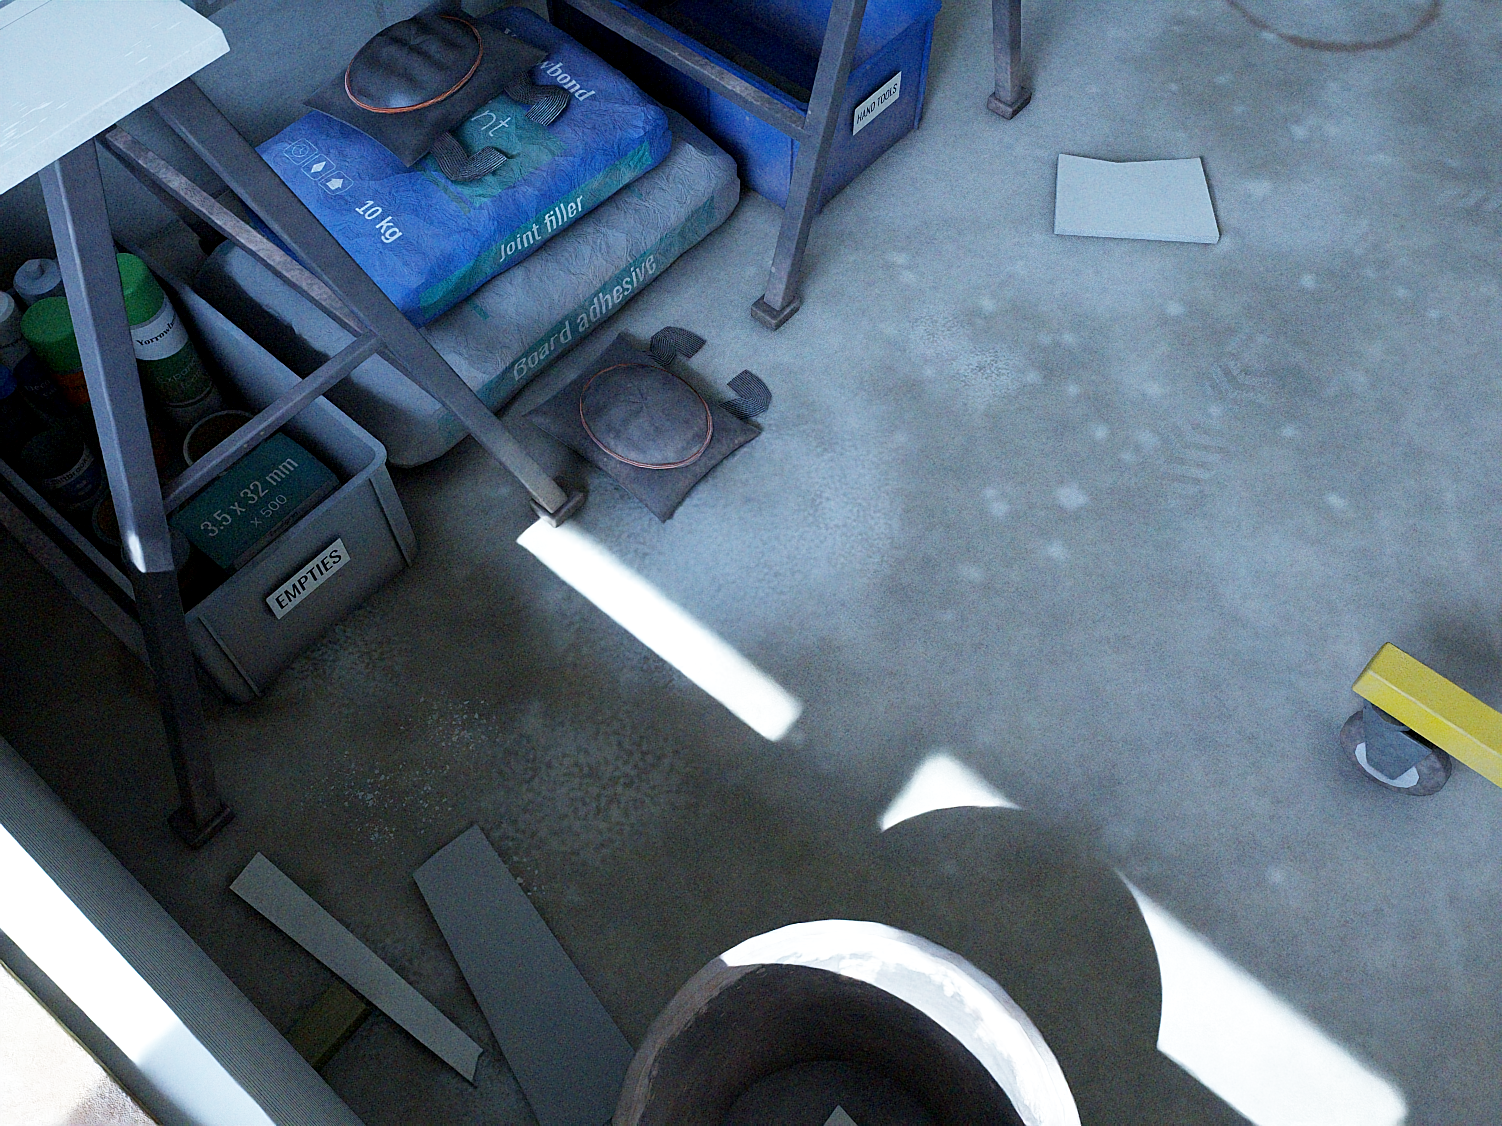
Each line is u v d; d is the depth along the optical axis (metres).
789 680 1.362
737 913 1.242
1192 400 1.540
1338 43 1.848
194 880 1.260
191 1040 0.658
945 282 1.631
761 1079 1.163
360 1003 1.178
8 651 1.383
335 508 1.274
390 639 1.388
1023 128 1.766
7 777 0.996
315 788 1.306
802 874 1.261
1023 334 1.590
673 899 1.249
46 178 0.774
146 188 1.621
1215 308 1.609
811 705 1.348
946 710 1.345
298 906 1.235
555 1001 1.191
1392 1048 1.180
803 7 1.782
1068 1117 0.899
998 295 1.621
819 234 1.672
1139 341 1.584
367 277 1.007
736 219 1.686
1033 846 1.274
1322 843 1.274
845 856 1.269
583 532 1.453
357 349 1.060
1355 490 1.476
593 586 1.419
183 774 1.207
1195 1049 1.180
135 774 1.314
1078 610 1.402
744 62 1.791
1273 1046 1.181
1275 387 1.549
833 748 1.325
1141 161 1.735
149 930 0.943
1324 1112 1.153
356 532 1.323
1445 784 1.303
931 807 1.294
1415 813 1.289
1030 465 1.495
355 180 1.401
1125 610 1.402
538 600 1.410
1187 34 1.859
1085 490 1.478
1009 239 1.667
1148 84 1.808
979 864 1.265
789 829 1.283
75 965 0.676
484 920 1.228
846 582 1.420
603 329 1.596
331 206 1.381
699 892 1.252
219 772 1.315
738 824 1.286
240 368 1.435
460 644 1.385
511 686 1.360
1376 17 1.876
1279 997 1.202
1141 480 1.484
